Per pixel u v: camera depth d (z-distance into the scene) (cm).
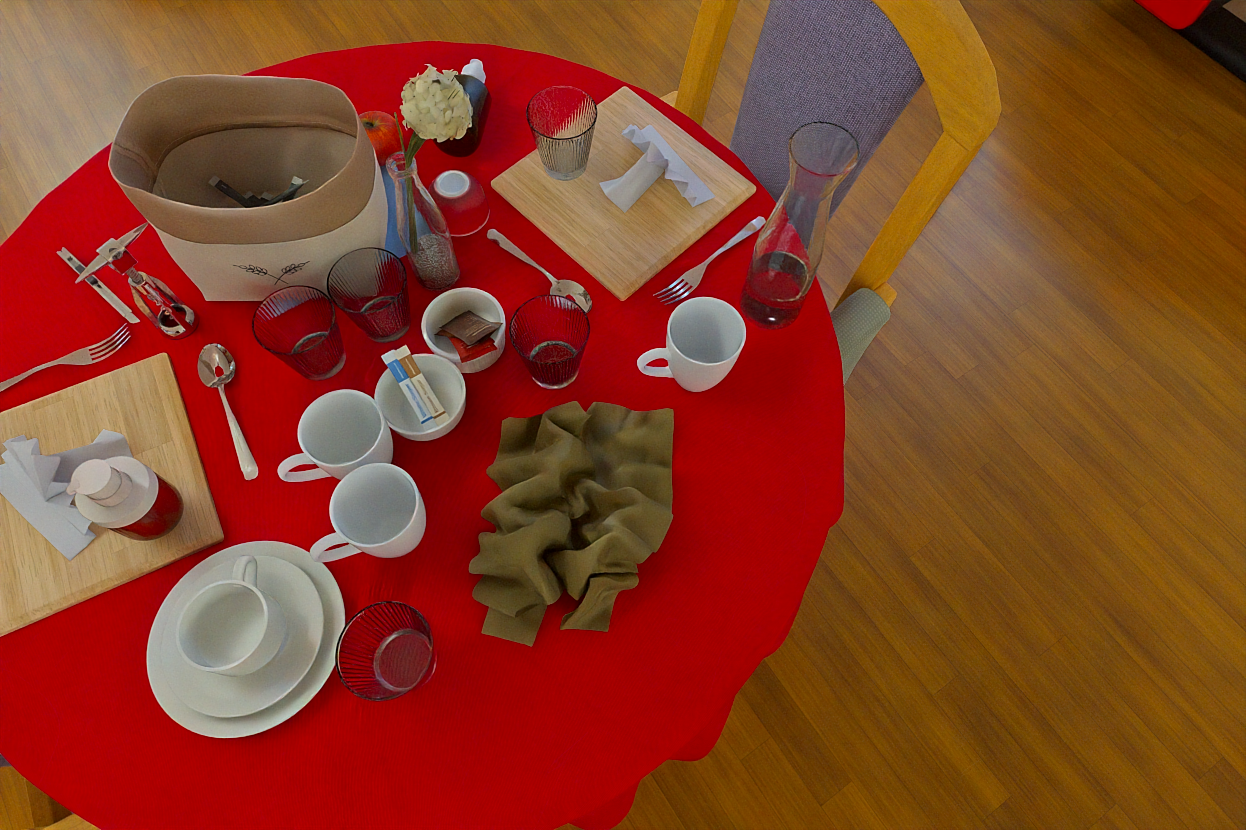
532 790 74.8
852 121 102.8
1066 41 223.8
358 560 83.7
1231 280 191.2
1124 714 150.1
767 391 92.6
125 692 78.0
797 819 141.9
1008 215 198.4
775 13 105.1
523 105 110.5
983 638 155.5
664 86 215.0
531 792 74.8
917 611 157.4
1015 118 211.8
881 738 147.7
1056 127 210.6
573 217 101.2
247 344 94.2
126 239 82.8
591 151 105.8
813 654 153.7
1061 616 157.5
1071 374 180.0
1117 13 228.6
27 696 77.7
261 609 79.2
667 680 79.1
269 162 98.5
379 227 91.8
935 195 99.5
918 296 188.2
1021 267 192.0
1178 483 169.5
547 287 98.2
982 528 164.7
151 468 86.3
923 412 175.6
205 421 90.0
